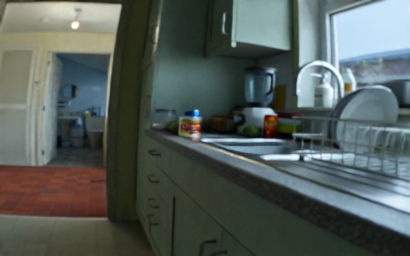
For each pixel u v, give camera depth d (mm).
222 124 1425
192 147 772
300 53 1304
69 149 5827
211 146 788
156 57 1501
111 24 3507
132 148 2117
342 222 265
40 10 2723
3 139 3644
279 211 421
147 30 1975
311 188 363
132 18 1985
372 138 644
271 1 1281
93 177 3537
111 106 2019
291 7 1318
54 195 2618
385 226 216
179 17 1504
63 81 6399
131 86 2058
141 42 2034
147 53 1795
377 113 612
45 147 4034
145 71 1869
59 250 1512
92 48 3921
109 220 2124
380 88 563
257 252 468
